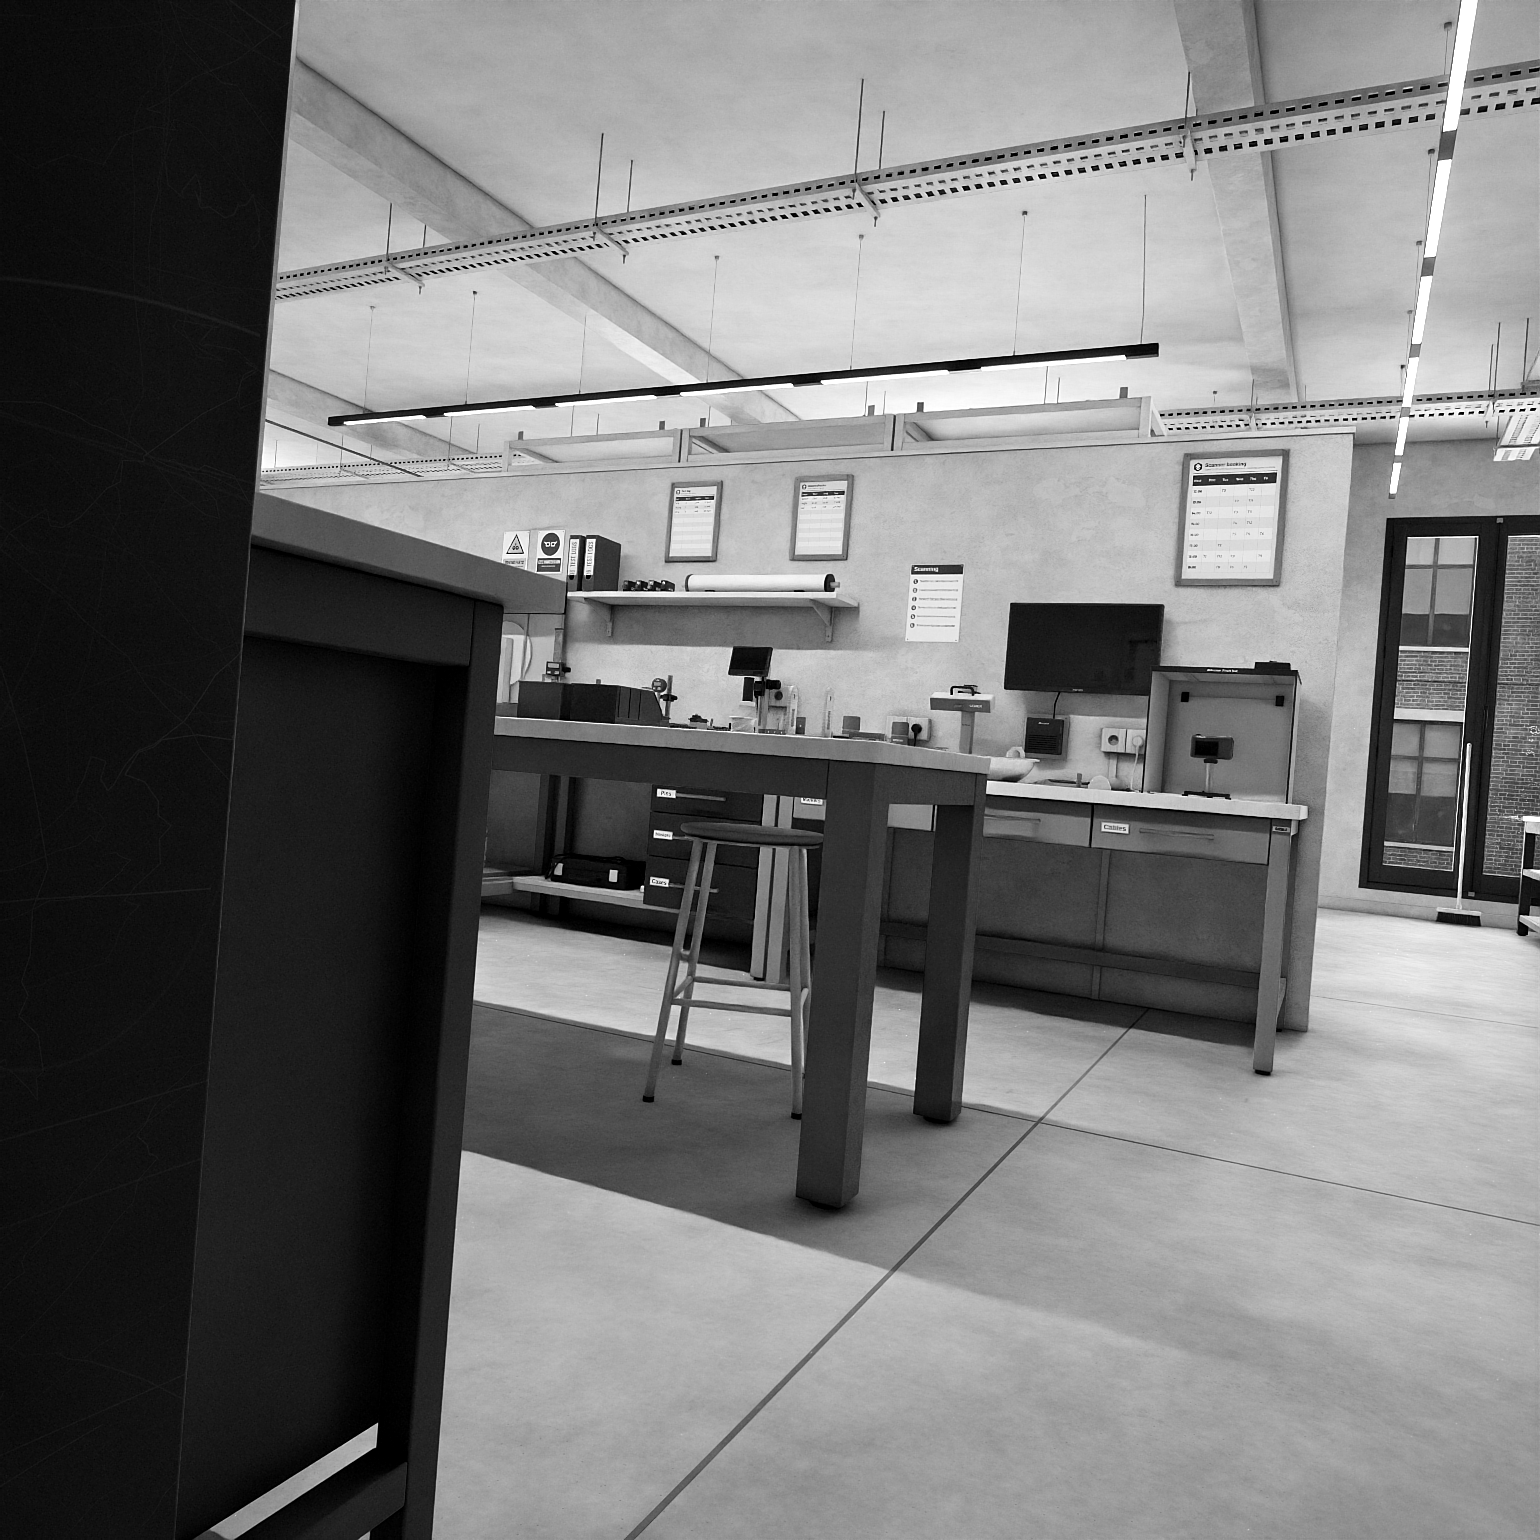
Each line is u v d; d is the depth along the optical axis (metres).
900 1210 1.994
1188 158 4.189
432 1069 1.006
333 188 5.891
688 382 7.837
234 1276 0.886
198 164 0.149
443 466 10.795
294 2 0.160
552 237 5.298
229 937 0.862
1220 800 3.237
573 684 2.258
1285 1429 1.385
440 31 4.510
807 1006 2.773
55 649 0.137
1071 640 4.146
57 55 0.132
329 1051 0.956
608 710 2.219
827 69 4.565
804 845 2.570
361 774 0.967
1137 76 4.451
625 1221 1.855
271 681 0.880
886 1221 1.940
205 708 0.155
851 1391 1.398
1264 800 3.826
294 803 0.907
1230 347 7.049
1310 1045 3.642
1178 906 4.044
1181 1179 2.269
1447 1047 3.776
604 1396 1.344
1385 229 5.466
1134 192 5.317
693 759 2.107
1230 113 4.002
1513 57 4.154
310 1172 0.947
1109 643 4.086
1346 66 4.286
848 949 1.957
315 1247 0.957
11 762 0.133
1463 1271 1.912
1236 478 4.004
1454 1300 1.794
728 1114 2.463
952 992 2.496
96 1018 0.145
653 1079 2.508
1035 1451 1.300
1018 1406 1.392
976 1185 2.146
